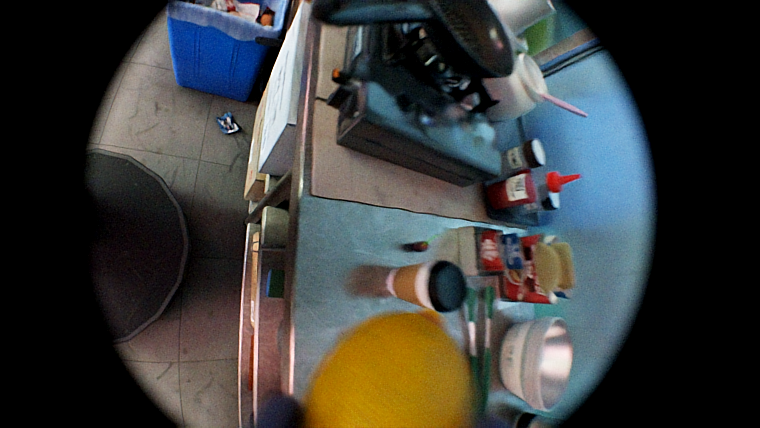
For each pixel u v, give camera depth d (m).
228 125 1.060
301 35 0.485
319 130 0.360
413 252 0.423
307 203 0.335
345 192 0.365
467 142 0.394
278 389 0.589
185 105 0.996
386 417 0.079
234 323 0.962
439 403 0.086
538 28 0.899
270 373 0.588
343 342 0.114
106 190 0.619
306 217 0.331
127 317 0.596
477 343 0.473
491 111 0.602
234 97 1.097
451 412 0.087
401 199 0.423
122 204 0.641
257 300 0.625
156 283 0.658
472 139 0.403
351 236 0.363
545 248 0.479
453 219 0.496
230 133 1.086
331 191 0.353
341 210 0.362
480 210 0.545
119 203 0.636
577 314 2.687
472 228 0.467
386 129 0.315
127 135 0.855
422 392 0.086
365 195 0.384
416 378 0.089
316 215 0.339
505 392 0.500
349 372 0.093
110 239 0.608
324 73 0.383
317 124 0.360
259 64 0.899
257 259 0.808
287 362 0.296
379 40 0.339
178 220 0.721
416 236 0.433
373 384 0.087
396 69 0.344
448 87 0.411
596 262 2.947
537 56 0.681
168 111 0.955
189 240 0.778
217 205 1.010
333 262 0.340
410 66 0.372
